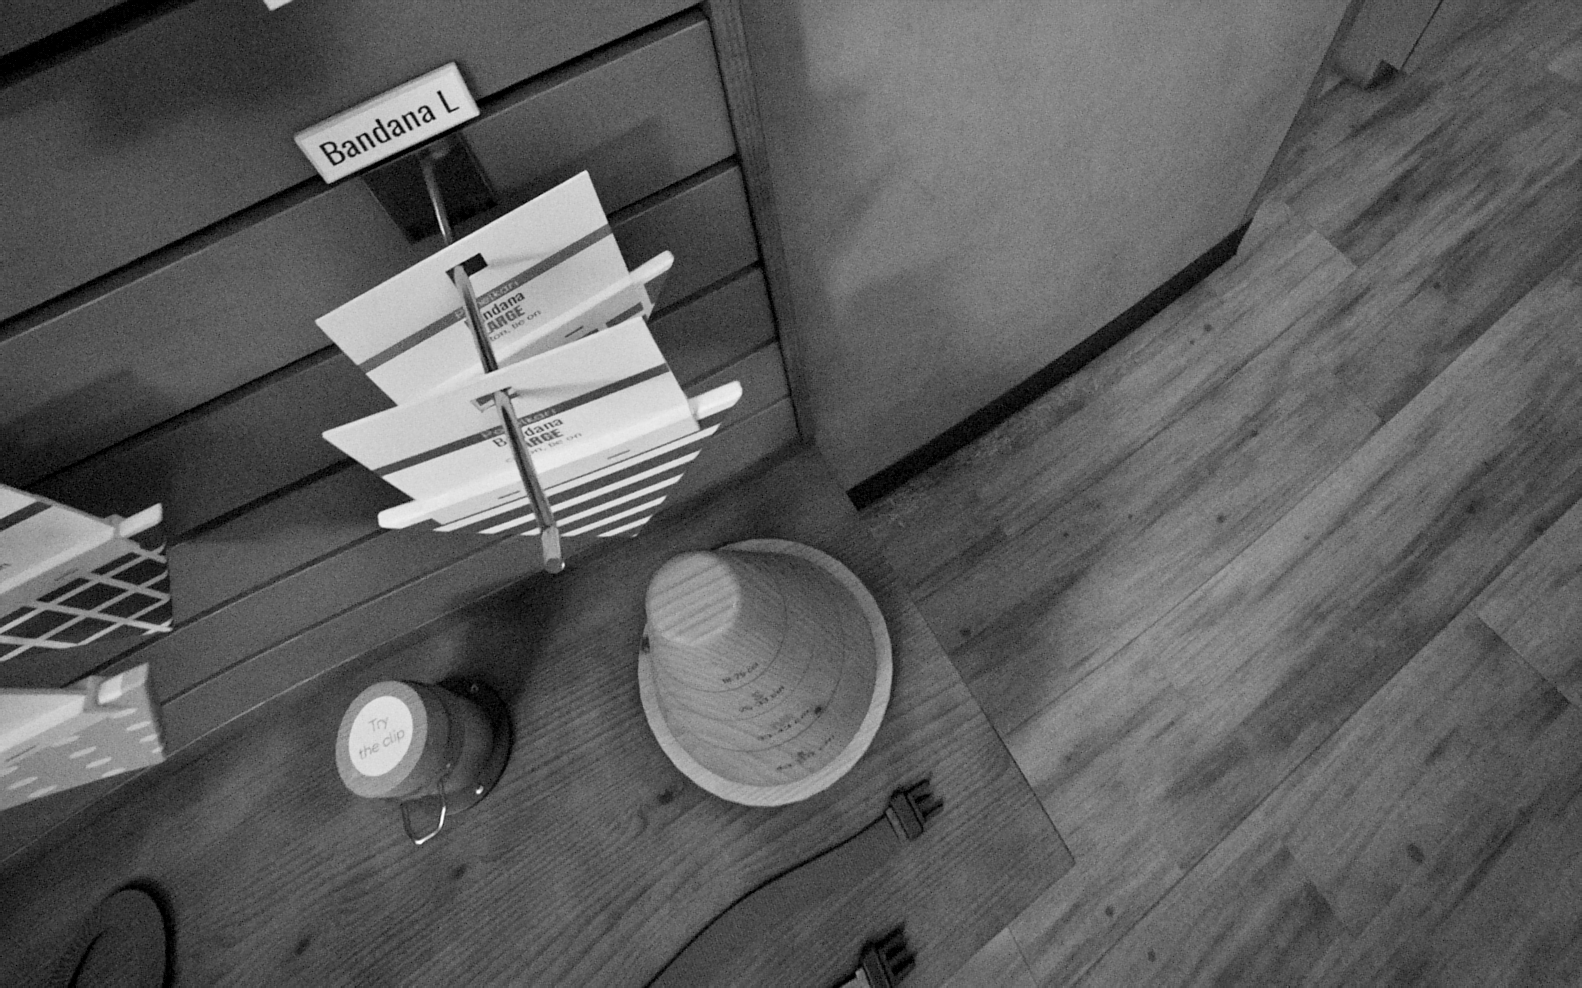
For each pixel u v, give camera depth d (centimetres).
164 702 50.6
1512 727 77.7
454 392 26.1
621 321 38.9
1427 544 89.7
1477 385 101.9
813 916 48.0
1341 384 105.8
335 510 44.7
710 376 55.1
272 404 36.6
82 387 30.3
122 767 31.7
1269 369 109.6
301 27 26.3
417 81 29.6
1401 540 90.4
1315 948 69.2
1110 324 109.9
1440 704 79.4
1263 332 113.9
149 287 29.2
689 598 36.6
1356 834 73.6
